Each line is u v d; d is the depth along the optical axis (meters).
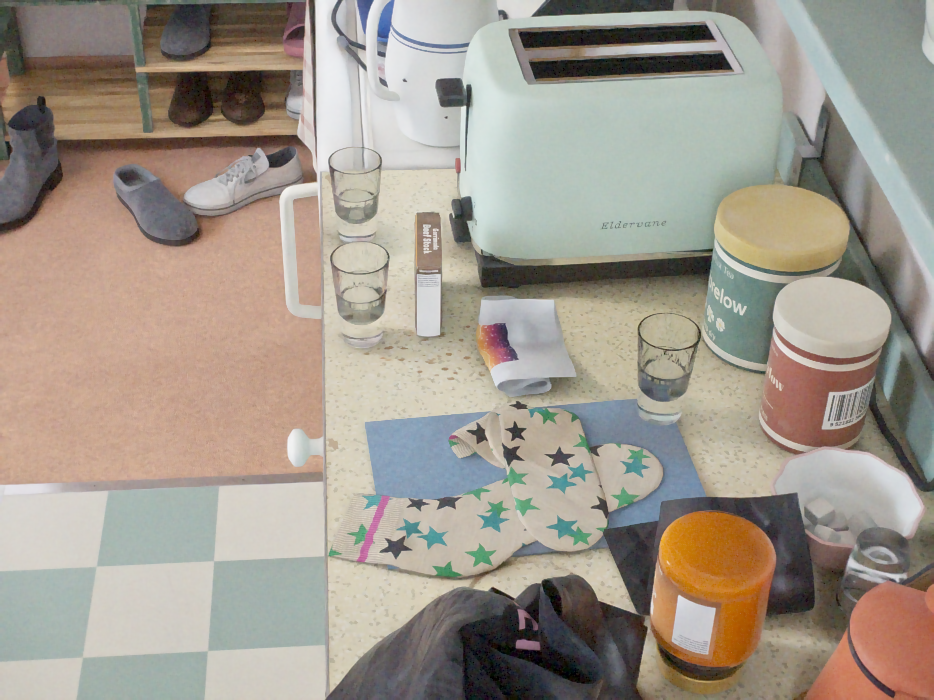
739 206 1.277
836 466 1.145
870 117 0.779
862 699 0.880
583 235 1.354
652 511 1.156
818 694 0.929
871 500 1.141
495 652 0.923
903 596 0.904
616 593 1.092
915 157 0.748
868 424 1.247
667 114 1.294
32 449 2.542
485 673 0.920
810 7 0.882
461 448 1.206
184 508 2.434
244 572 2.325
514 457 1.192
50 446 2.549
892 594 0.906
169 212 3.034
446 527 1.135
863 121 0.782
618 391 1.275
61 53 3.512
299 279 2.950
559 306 1.370
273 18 3.376
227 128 3.296
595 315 1.360
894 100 0.794
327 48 1.794
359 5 1.846
